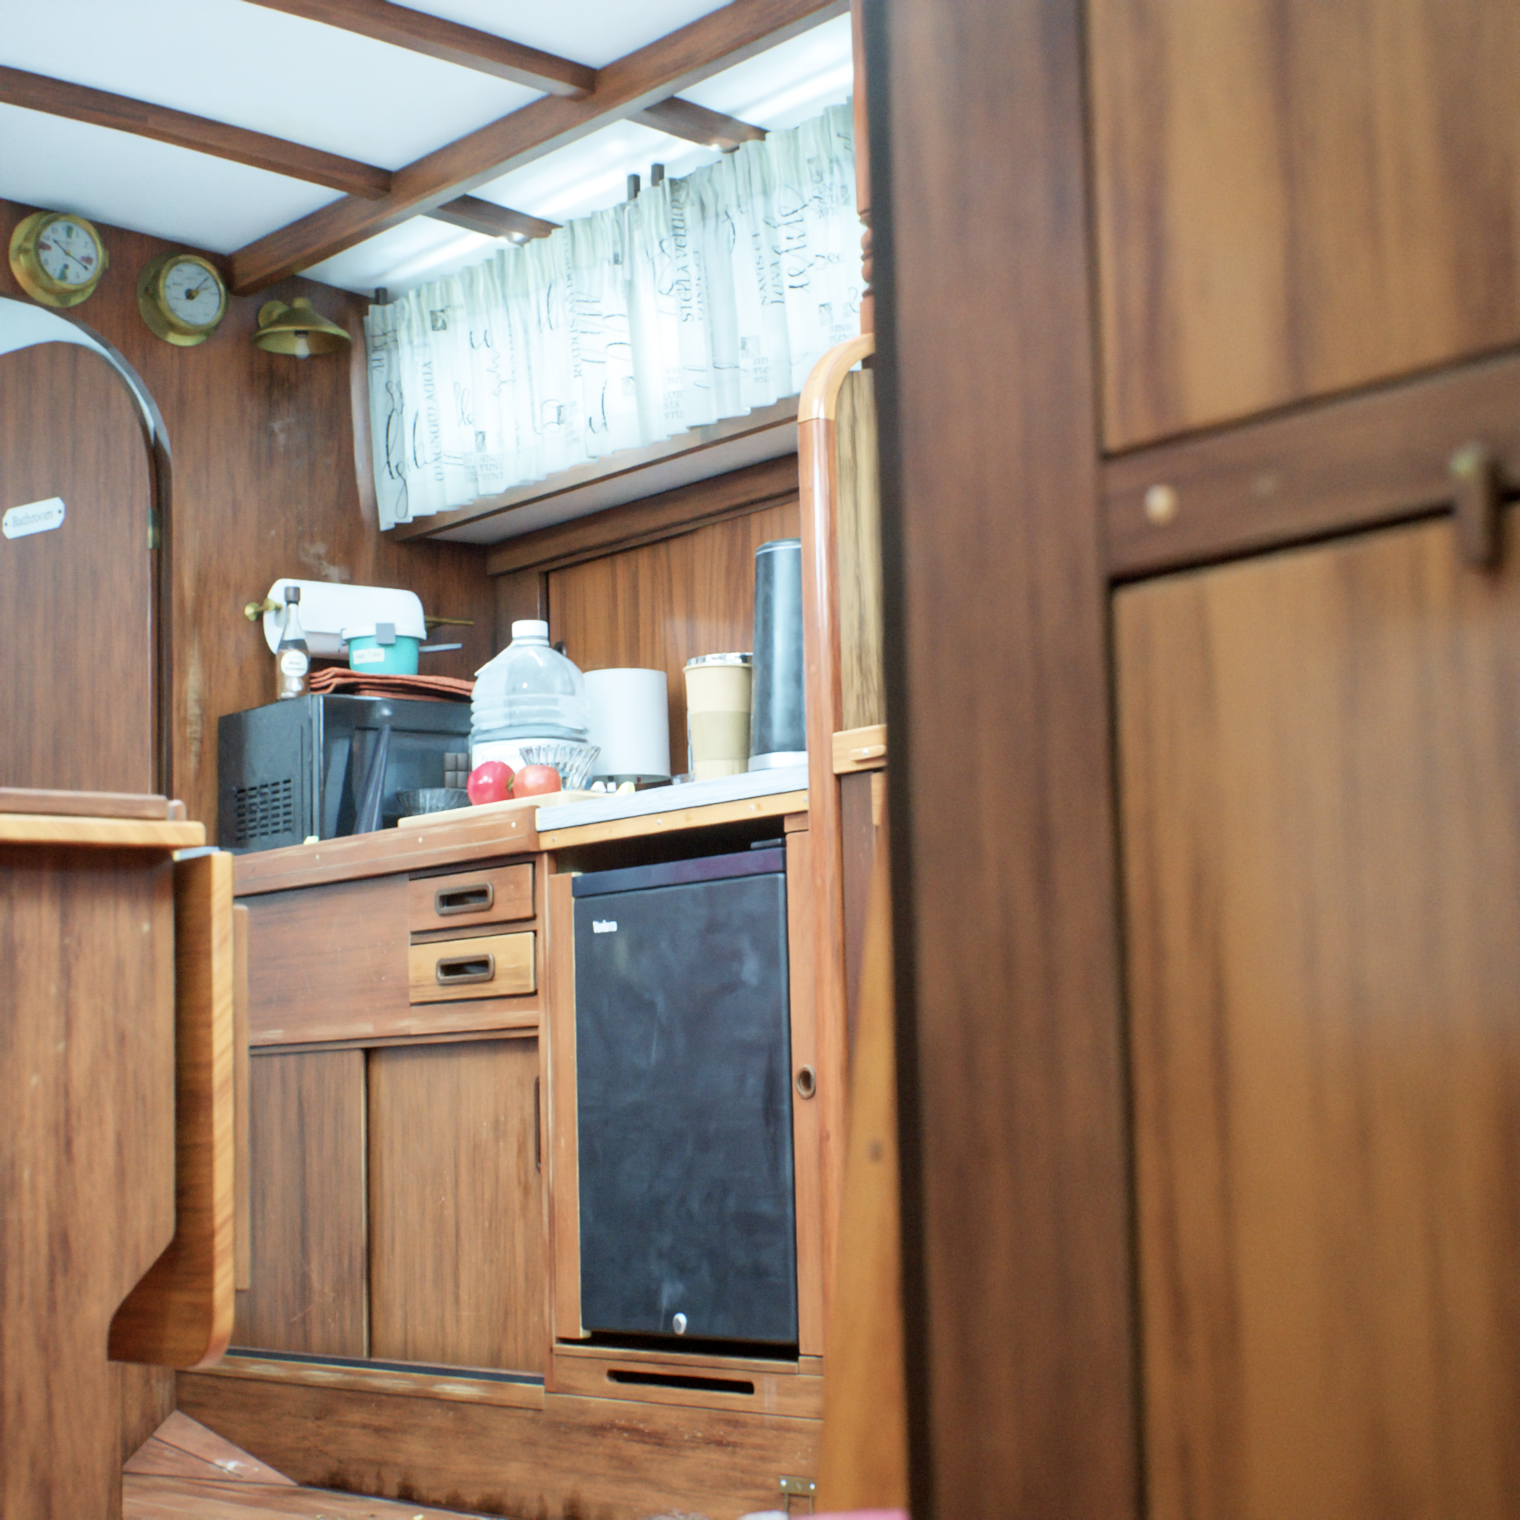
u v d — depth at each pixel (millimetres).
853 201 4040
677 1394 3660
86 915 2380
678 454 4466
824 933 3427
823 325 4087
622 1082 3774
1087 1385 1038
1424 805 936
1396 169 957
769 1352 3653
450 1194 4136
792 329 4135
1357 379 965
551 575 5087
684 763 4762
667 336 4373
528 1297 3974
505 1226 4025
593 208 4626
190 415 4871
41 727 4993
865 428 3545
